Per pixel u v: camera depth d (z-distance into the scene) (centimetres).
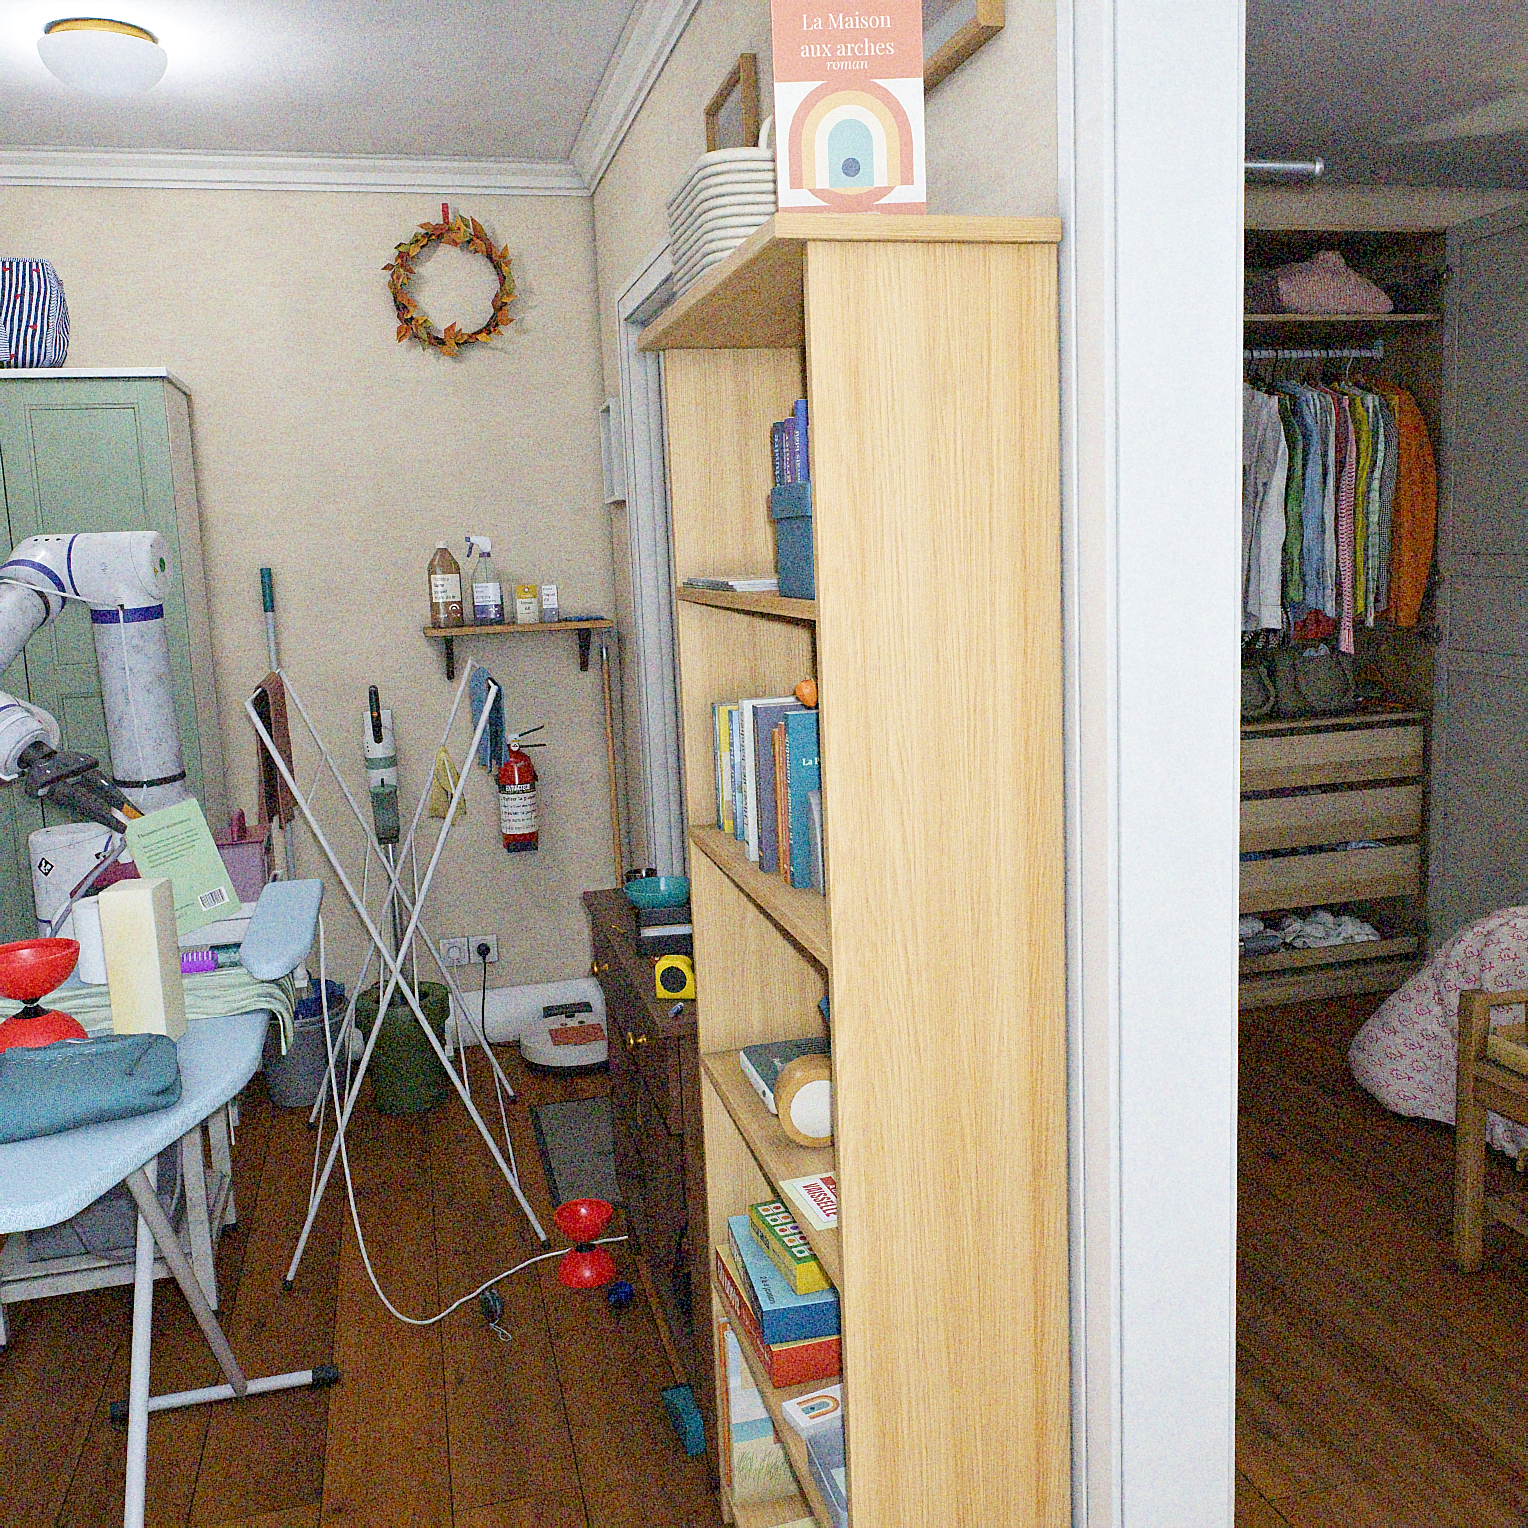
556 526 434.6
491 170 411.9
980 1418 151.4
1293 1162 342.6
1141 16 127.0
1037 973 146.2
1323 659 450.1
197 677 379.8
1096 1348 148.8
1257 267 478.2
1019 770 142.7
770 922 213.2
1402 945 464.4
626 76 333.3
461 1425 252.7
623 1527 224.7
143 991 182.8
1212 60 129.2
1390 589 449.7
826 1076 176.9
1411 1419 243.5
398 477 421.2
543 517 433.2
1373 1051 368.7
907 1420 149.2
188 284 400.3
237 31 304.4
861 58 133.8
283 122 368.9
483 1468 240.6
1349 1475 229.9
